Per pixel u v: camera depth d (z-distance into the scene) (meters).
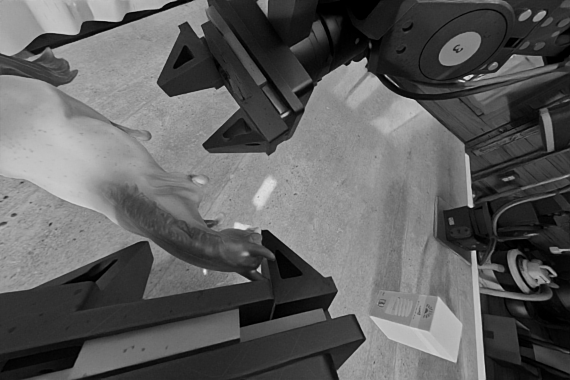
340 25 0.152
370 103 0.707
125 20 1.232
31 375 0.056
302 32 0.137
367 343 0.378
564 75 1.183
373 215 0.509
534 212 0.427
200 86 0.174
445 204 0.647
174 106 0.397
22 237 0.248
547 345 1.320
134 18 1.260
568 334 1.764
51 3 0.321
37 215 0.261
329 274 0.399
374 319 0.393
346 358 0.075
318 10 0.148
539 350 1.410
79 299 0.059
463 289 0.544
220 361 0.053
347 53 0.170
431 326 0.303
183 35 0.150
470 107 1.504
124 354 0.053
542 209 0.421
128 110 0.357
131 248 0.098
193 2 0.529
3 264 0.234
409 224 0.552
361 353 0.366
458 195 0.719
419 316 0.326
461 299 0.526
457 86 0.191
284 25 0.128
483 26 0.128
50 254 0.252
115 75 0.371
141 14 1.293
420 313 0.329
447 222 0.601
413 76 0.162
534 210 0.429
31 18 0.323
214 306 0.063
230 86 0.172
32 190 0.268
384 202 0.544
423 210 0.602
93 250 0.270
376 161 0.597
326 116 0.580
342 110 0.623
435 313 0.316
